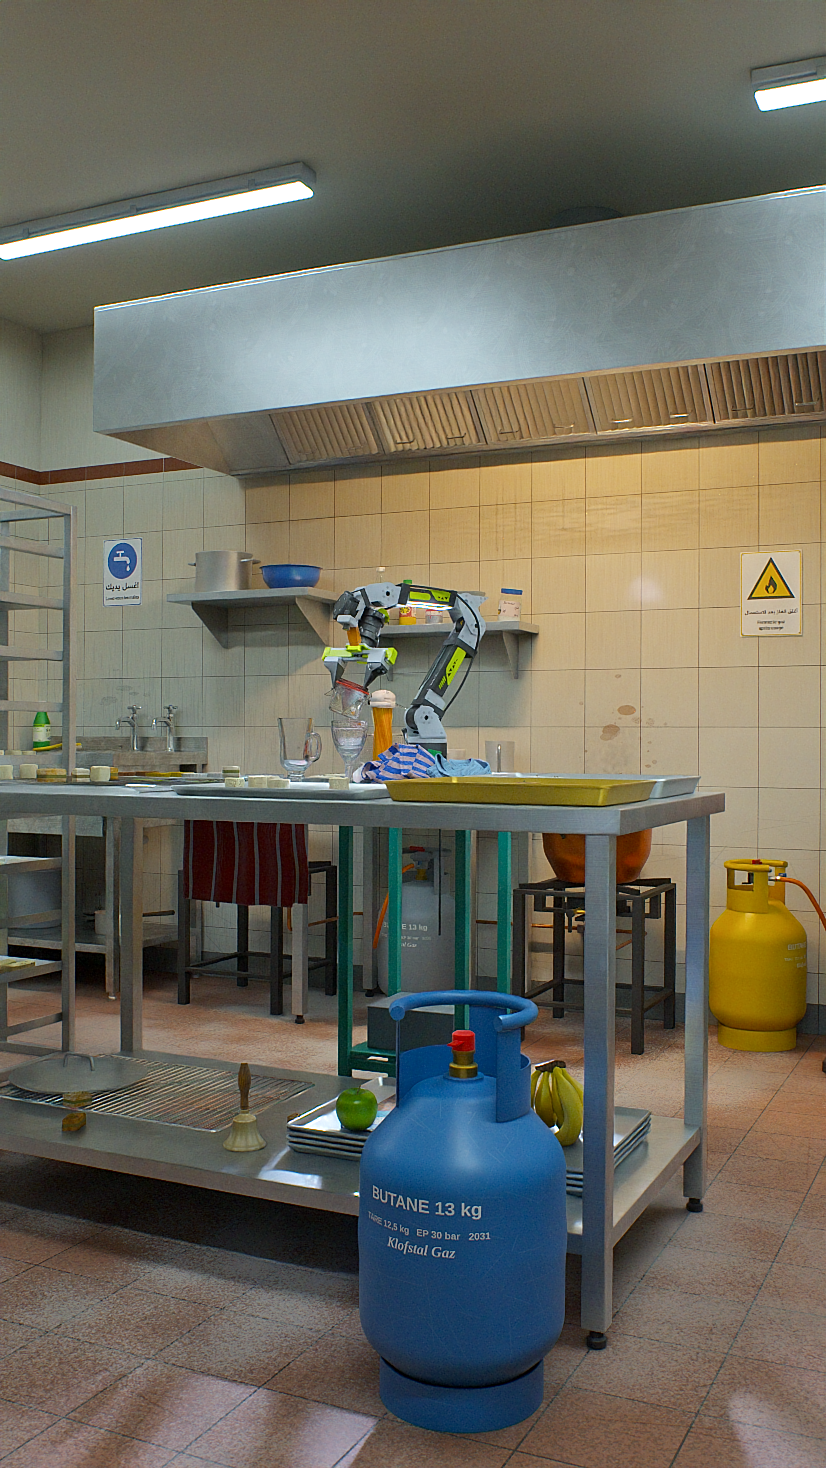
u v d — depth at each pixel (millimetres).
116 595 5415
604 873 2014
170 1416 1807
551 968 4605
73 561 3277
